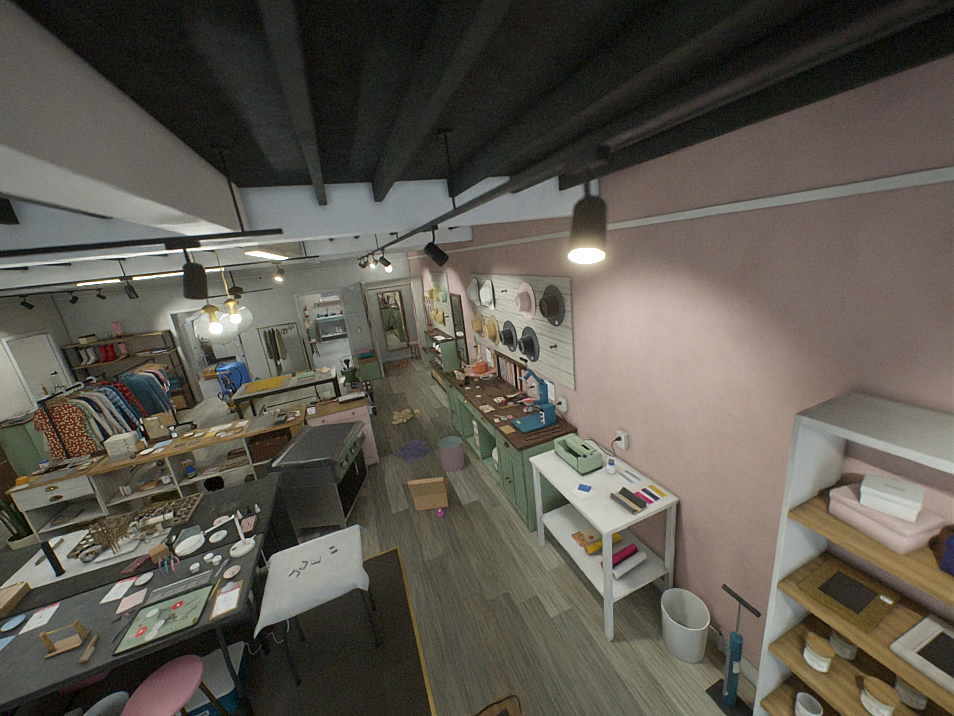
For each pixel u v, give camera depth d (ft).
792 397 5.030
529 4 2.075
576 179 6.797
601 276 8.195
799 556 4.705
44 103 1.695
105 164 2.080
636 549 8.314
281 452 11.471
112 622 6.087
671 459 7.347
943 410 3.733
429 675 7.324
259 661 7.984
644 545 8.551
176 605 6.254
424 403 21.135
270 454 13.545
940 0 2.001
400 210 6.298
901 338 3.912
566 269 9.397
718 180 5.367
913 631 3.865
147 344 24.352
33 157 1.560
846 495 4.058
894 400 4.054
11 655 5.731
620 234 7.400
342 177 5.498
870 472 4.361
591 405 9.589
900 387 3.997
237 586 6.504
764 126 4.690
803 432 4.067
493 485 13.011
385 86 2.833
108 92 2.283
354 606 9.010
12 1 1.635
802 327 4.749
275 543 10.107
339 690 7.252
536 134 3.647
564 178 7.122
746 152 4.946
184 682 5.787
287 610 6.637
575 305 9.349
